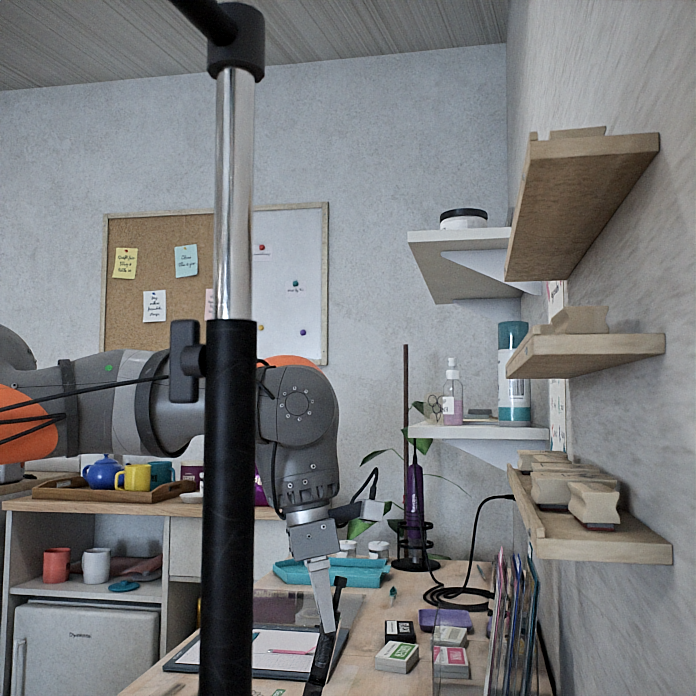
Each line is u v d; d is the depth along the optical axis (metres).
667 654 0.397
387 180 2.427
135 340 2.561
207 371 0.332
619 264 0.515
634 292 0.467
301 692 0.951
